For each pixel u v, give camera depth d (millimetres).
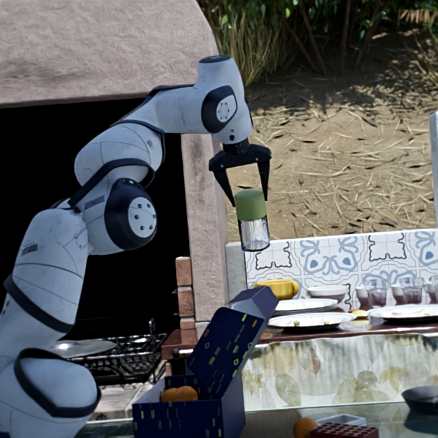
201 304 2795
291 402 2308
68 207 1461
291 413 2222
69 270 1366
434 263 3033
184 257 2836
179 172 3236
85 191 1468
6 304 1353
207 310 2795
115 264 3258
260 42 4599
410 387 2295
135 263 3252
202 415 1860
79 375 1274
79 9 2767
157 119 1771
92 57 2743
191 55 2730
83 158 1489
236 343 1844
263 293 2015
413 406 2136
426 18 3616
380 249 3040
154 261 3251
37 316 1327
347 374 2304
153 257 3247
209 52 2727
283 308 2819
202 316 2796
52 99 2752
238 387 2081
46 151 3256
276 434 2030
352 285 3047
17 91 2755
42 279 1344
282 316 2685
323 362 2306
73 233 1389
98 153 1482
